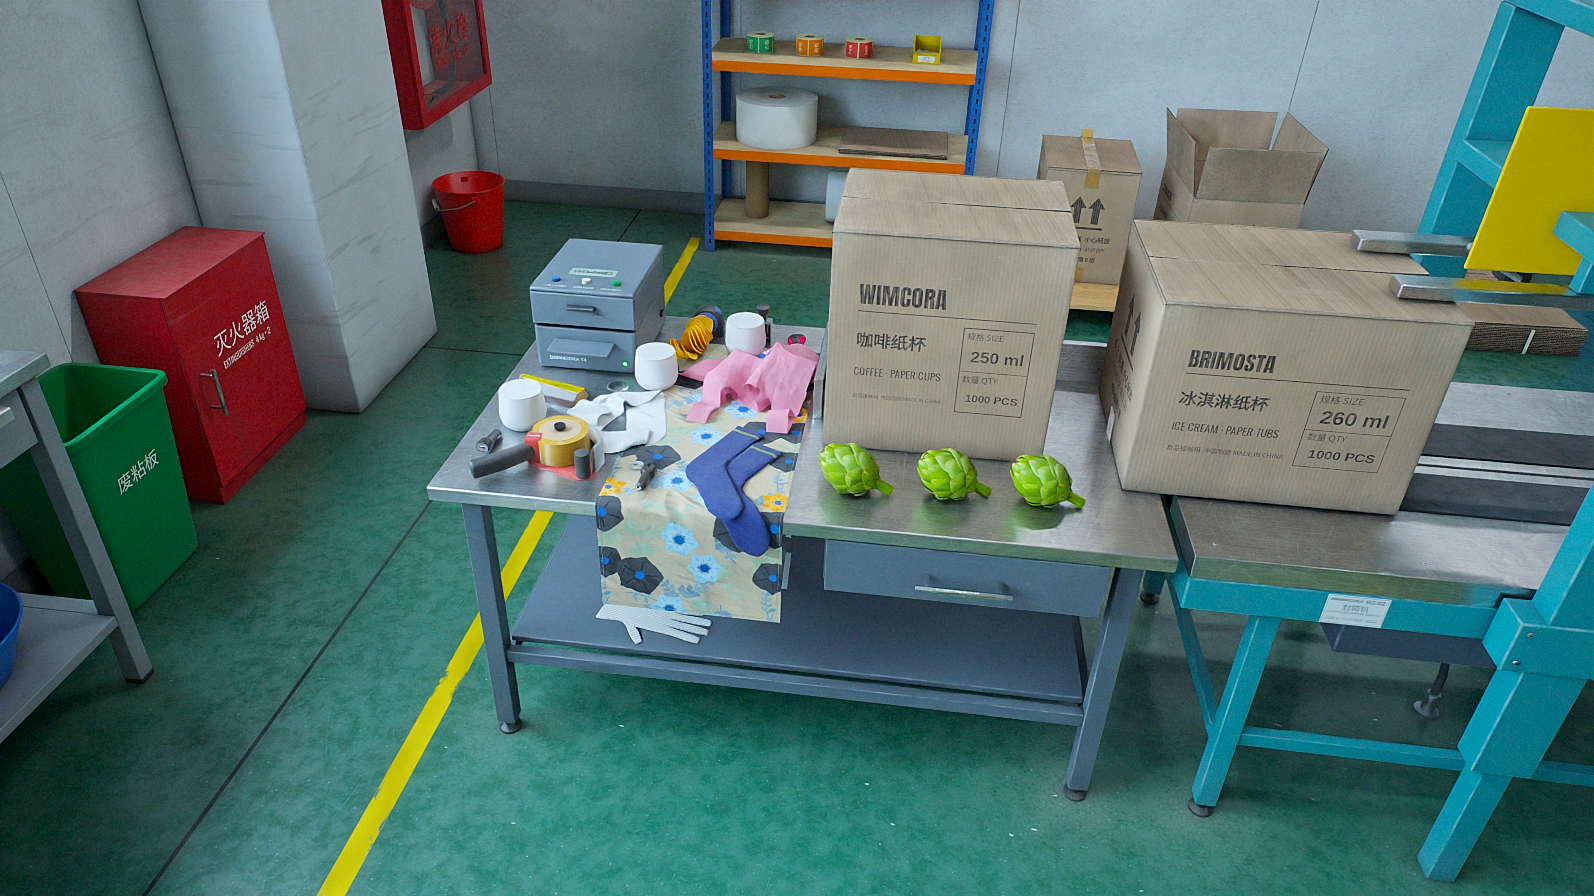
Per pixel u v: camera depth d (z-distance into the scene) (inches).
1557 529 75.33
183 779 86.19
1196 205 152.51
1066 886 79.82
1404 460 73.61
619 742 90.38
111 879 78.54
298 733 90.44
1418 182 179.02
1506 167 68.64
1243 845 83.35
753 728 92.06
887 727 92.54
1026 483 74.27
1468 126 83.11
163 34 111.88
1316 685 98.29
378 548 111.75
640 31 182.05
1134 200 155.22
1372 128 175.48
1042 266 72.22
